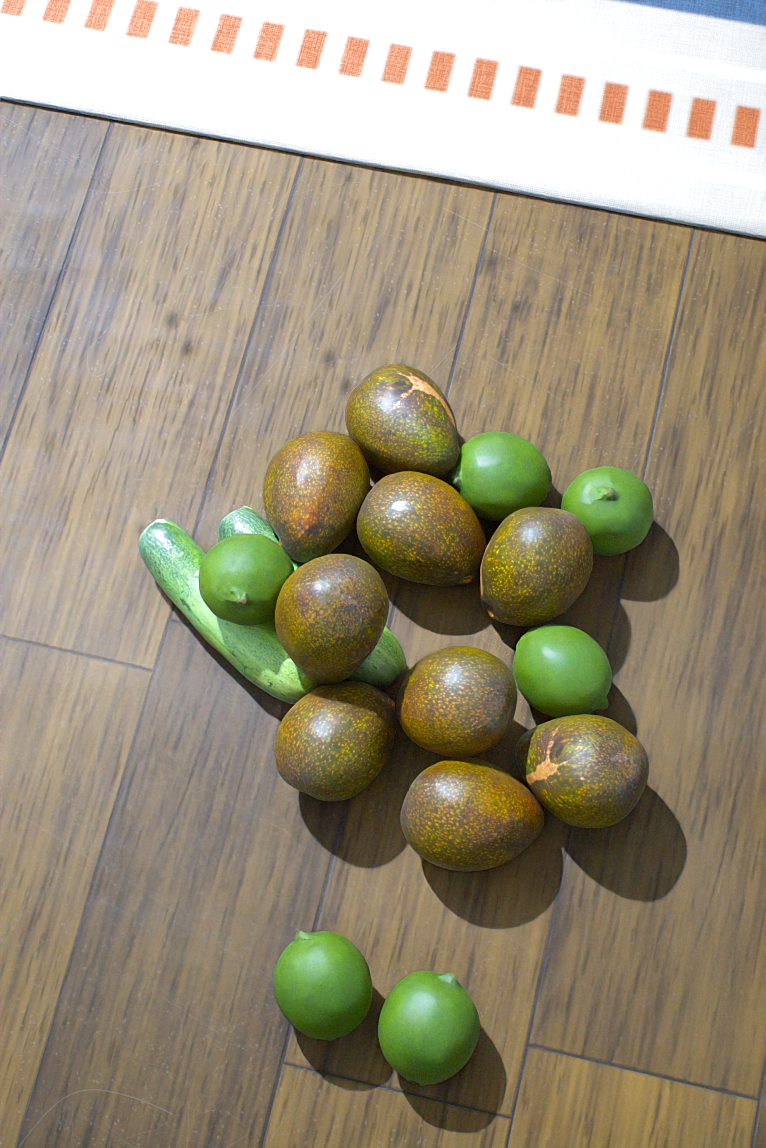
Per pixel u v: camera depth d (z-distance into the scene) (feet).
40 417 4.497
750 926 4.069
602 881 4.105
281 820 4.158
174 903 4.097
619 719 4.229
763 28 4.841
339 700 4.015
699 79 4.790
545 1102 3.947
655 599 4.326
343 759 3.958
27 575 4.360
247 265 4.633
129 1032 4.004
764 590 4.331
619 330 4.563
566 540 4.075
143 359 4.548
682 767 4.190
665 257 4.630
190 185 4.712
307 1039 3.996
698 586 4.336
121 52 4.823
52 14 4.870
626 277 4.612
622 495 4.179
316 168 4.725
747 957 4.046
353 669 4.016
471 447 4.268
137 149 4.749
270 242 4.654
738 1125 3.928
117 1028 4.007
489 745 4.000
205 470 4.447
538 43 4.831
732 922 4.072
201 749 4.214
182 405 4.505
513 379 4.520
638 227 4.659
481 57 4.813
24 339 4.569
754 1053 3.977
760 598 4.325
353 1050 3.987
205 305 4.596
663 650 4.284
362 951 4.058
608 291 4.599
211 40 4.839
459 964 4.047
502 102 4.763
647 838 4.136
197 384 4.523
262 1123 3.938
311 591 3.891
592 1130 3.927
